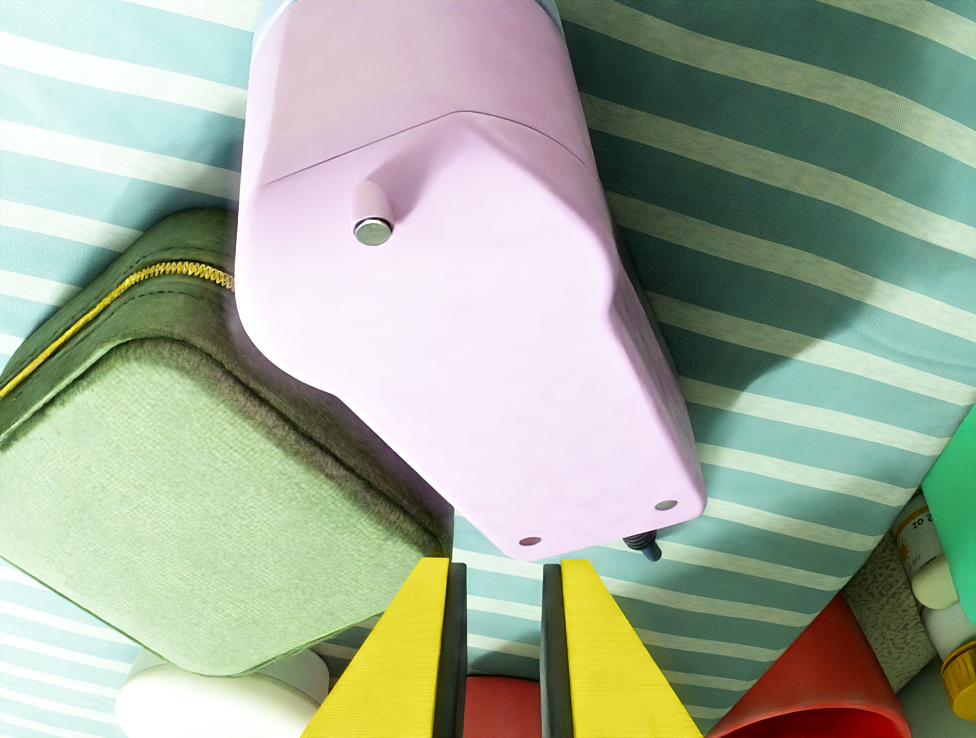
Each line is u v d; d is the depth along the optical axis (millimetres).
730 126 217
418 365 175
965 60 205
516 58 158
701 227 234
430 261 153
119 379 196
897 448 282
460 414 190
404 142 146
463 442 198
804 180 226
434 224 149
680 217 233
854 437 279
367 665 92
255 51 180
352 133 149
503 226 149
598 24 203
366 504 221
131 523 223
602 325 171
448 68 149
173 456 208
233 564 231
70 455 209
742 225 234
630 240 237
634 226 235
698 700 370
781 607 331
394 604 102
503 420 193
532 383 183
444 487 213
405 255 152
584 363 180
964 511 327
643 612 332
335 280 155
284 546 227
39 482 216
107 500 218
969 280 243
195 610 244
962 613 405
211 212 228
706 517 301
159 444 206
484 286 159
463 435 196
